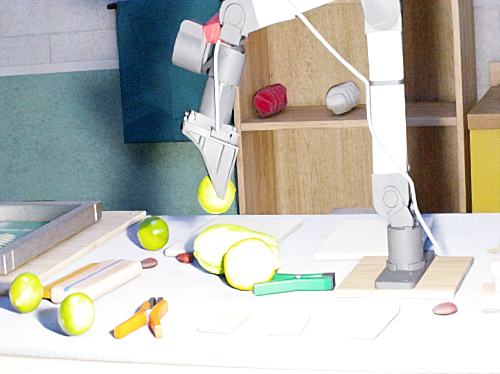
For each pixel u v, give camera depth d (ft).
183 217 8.880
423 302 6.407
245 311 6.543
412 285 6.495
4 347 6.263
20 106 15.801
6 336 6.436
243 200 13.672
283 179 14.706
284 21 14.403
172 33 14.585
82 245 8.105
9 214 8.947
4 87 15.841
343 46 14.209
